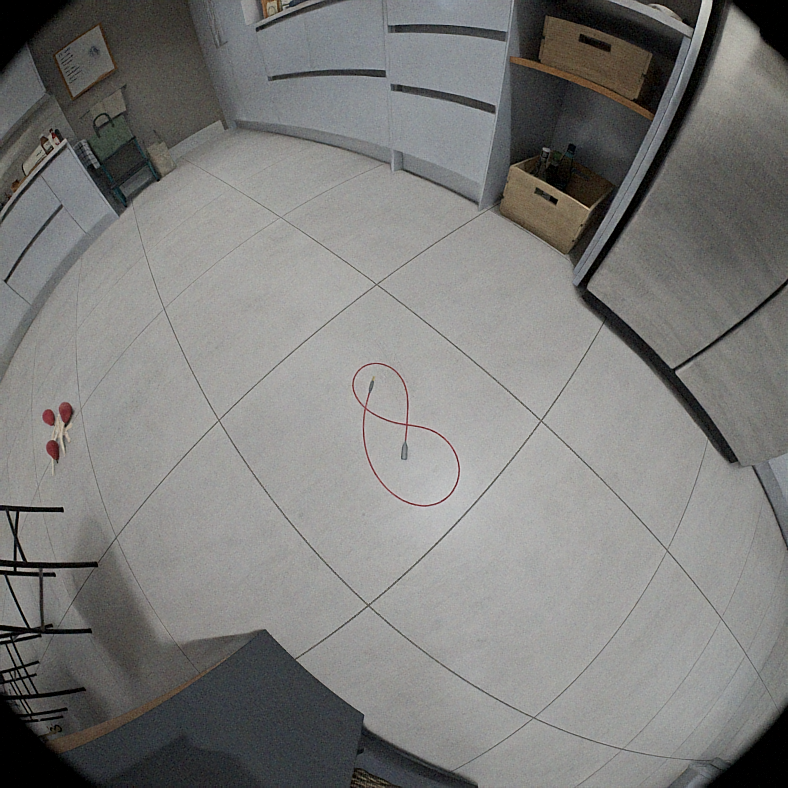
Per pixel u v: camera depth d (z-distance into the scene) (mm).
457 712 382
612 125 641
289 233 954
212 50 855
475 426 665
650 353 691
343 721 328
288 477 628
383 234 924
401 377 712
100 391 730
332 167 1159
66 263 1108
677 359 583
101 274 1027
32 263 782
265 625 484
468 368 722
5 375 834
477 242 902
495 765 268
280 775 117
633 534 532
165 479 618
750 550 400
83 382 750
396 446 653
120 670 315
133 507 578
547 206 793
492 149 723
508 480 614
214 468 634
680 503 542
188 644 431
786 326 219
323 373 727
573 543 544
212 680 238
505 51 392
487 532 572
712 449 588
